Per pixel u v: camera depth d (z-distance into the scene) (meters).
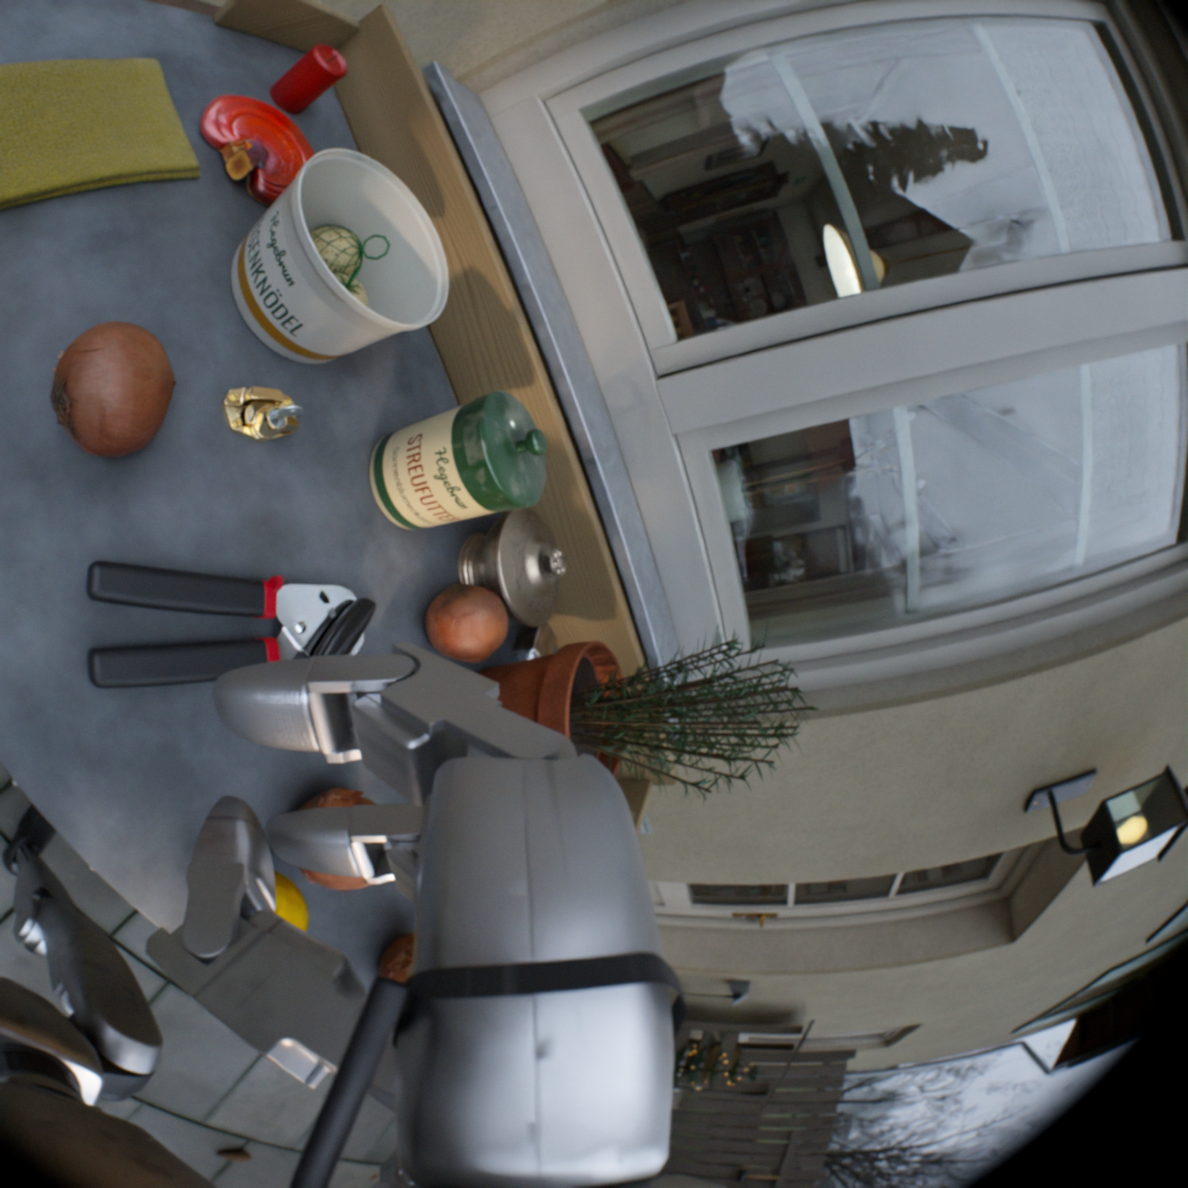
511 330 0.511
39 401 0.194
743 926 1.357
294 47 0.394
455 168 0.456
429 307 0.388
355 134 0.477
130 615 0.228
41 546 0.188
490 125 0.574
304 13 0.340
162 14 0.235
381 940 0.299
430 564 0.476
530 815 0.067
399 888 0.119
